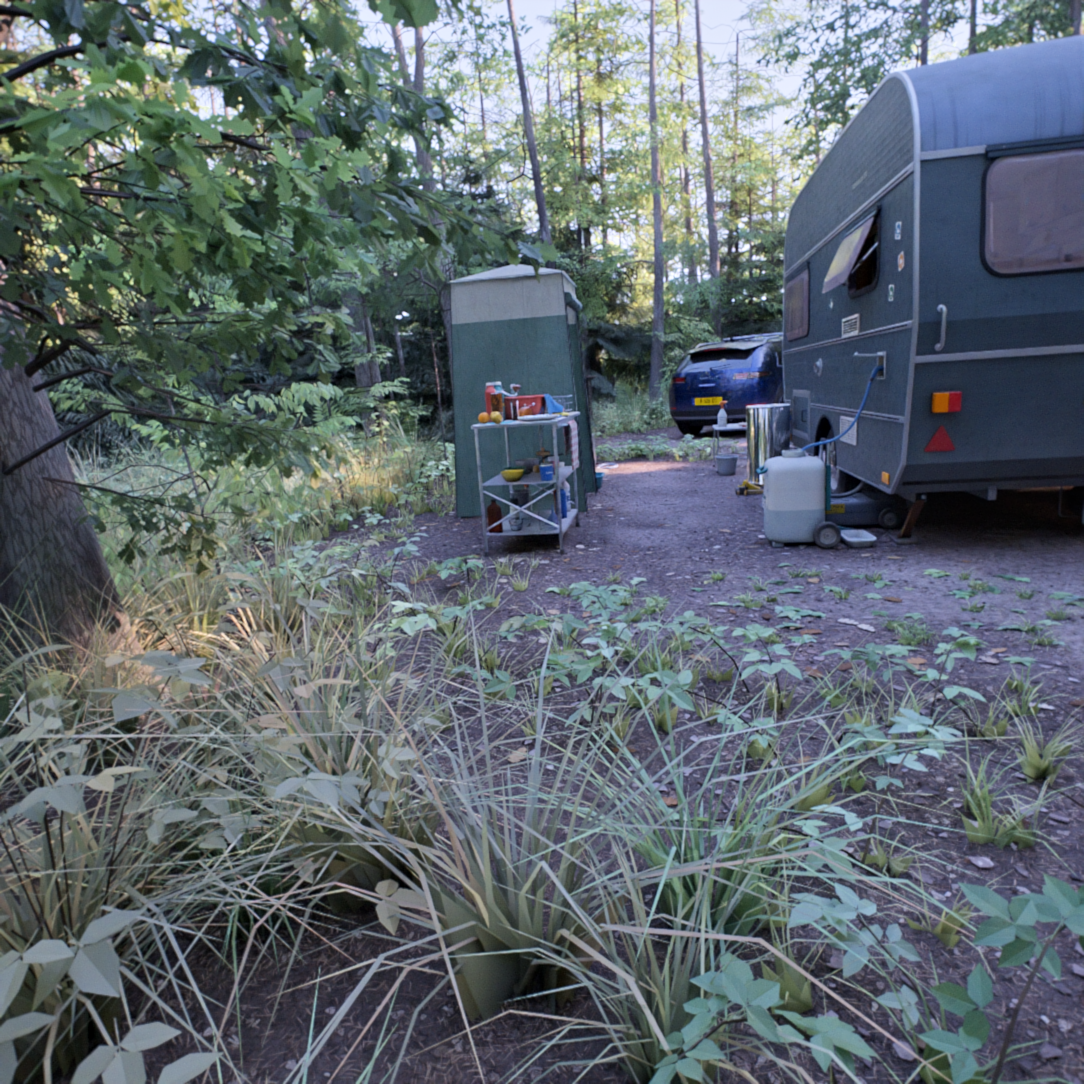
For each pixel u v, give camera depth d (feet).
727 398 37.369
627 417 51.219
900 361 11.679
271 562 14.622
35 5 4.277
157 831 3.790
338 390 12.167
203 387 51.648
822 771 5.506
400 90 5.213
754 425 20.676
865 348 13.636
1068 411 11.094
